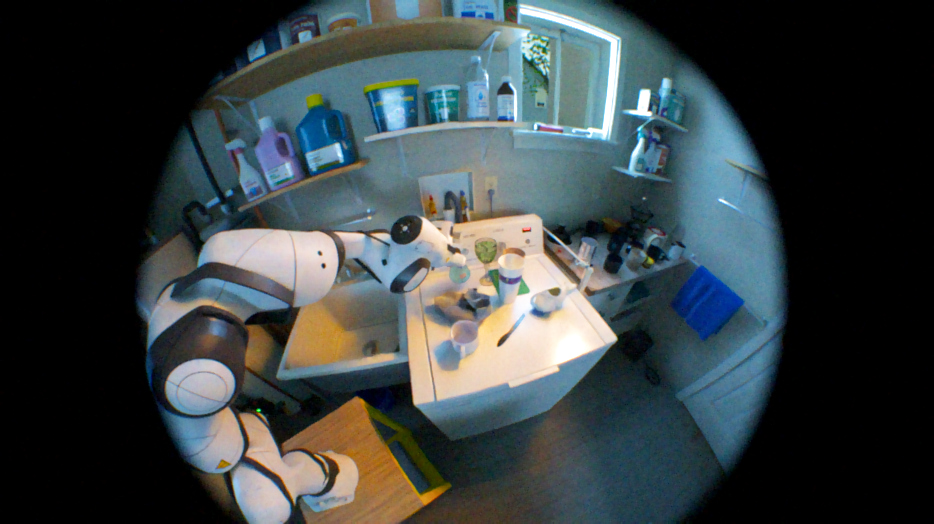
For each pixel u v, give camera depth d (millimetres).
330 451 497
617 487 754
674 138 758
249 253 157
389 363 675
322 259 242
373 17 290
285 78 382
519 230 908
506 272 628
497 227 885
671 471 703
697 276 835
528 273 856
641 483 723
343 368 640
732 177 512
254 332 887
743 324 591
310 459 337
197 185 482
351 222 812
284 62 290
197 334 98
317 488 312
